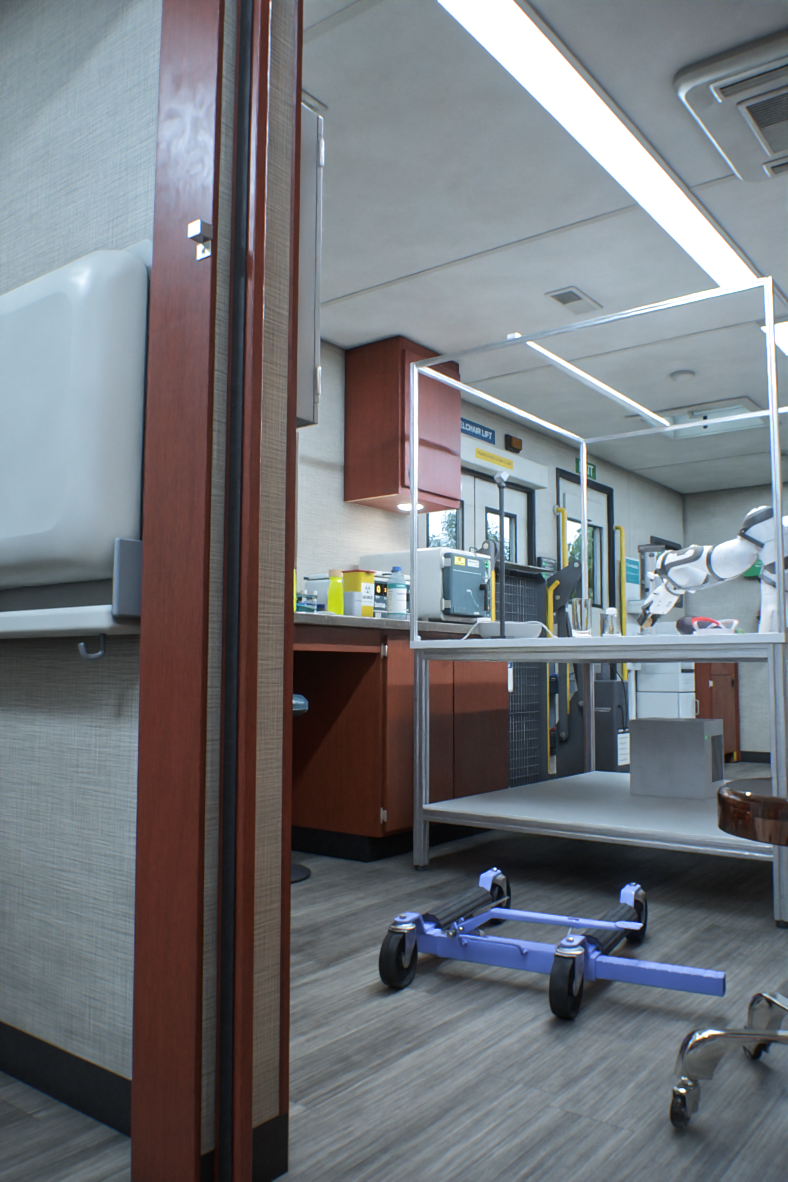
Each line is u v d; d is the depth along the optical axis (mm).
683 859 3454
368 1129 1404
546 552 5690
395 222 3023
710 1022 1836
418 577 3929
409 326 3946
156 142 1358
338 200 2880
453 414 4318
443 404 4255
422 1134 1389
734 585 7337
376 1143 1361
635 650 2838
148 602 1283
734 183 2757
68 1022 1484
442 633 3748
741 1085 1549
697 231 3016
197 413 1247
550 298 3620
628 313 2914
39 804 1574
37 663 1607
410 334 4041
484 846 3720
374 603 3617
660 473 6856
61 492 1385
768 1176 1261
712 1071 1421
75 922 1489
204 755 1203
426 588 3899
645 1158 1315
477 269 3379
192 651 1219
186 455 1255
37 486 1427
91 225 1604
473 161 2653
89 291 1389
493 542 4473
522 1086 1553
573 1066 1633
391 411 4038
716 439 5839
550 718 5611
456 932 2116
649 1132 1391
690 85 2230
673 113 2409
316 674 3607
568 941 1903
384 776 3392
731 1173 1271
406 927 2063
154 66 1526
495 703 4011
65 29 1711
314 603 3496
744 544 2859
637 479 6897
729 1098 1502
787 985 2050
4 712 1662
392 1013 1891
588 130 2451
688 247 3132
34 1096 1499
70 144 1667
